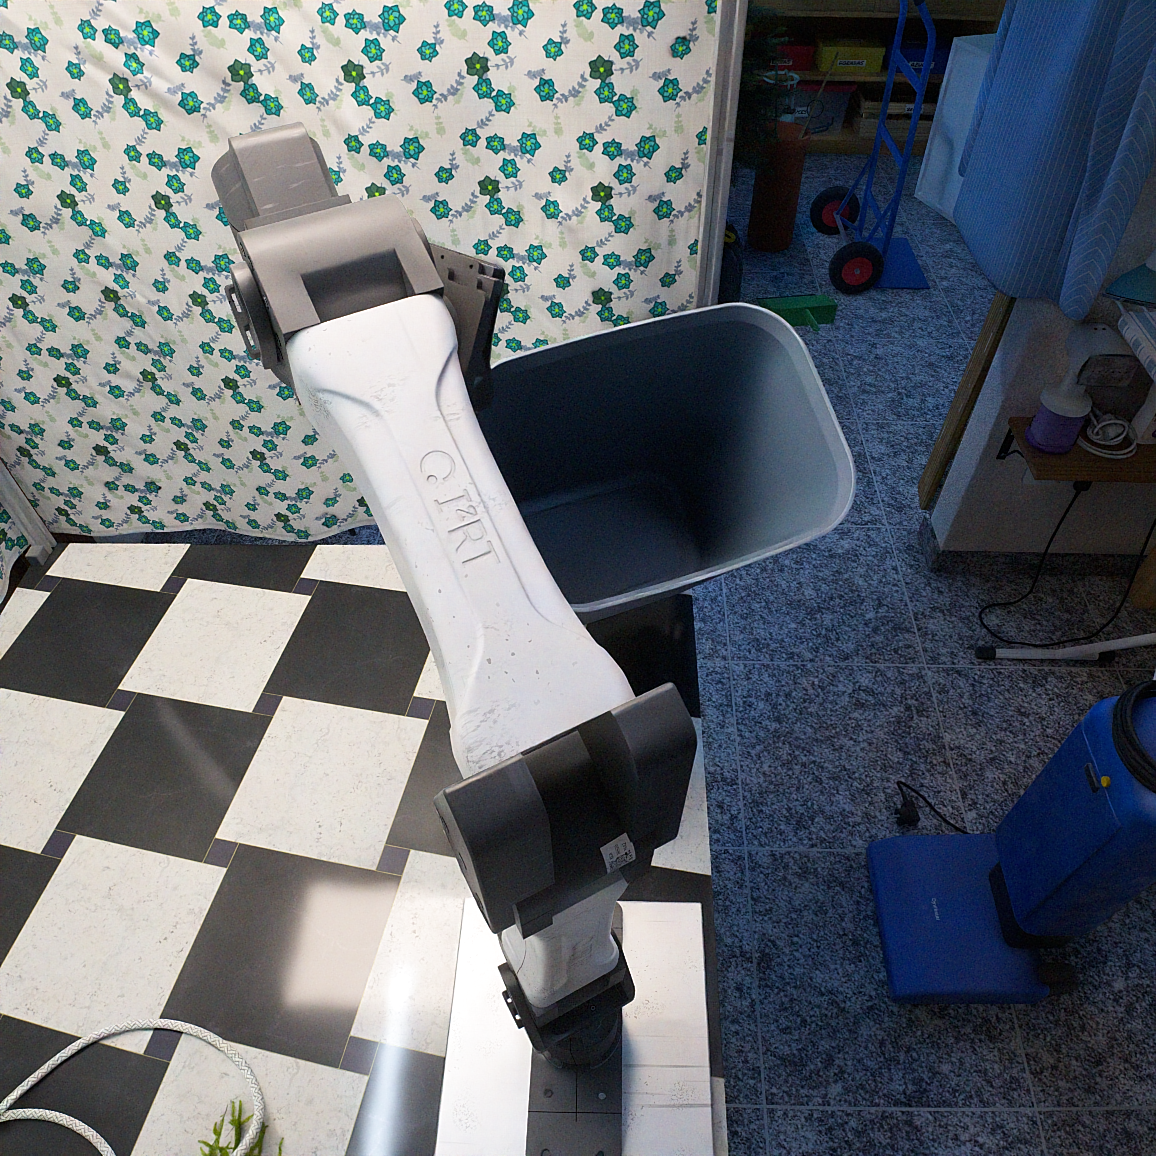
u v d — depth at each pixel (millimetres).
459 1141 597
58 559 1029
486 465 313
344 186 711
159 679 903
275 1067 647
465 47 628
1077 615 2029
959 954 1436
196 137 677
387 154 683
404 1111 626
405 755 835
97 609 972
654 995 663
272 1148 609
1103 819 1080
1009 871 1354
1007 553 2071
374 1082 639
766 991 1479
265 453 932
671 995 663
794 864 1635
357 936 716
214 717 869
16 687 899
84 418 917
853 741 1815
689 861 755
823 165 3827
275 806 800
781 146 2947
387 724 859
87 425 924
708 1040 640
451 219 731
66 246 764
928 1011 1445
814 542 2215
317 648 927
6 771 829
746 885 1610
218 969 698
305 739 849
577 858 337
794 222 3226
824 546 2204
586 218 716
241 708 876
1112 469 1644
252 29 628
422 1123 620
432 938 714
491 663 290
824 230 3329
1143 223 1429
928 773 1758
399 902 736
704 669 1952
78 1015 673
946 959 1434
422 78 642
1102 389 1699
